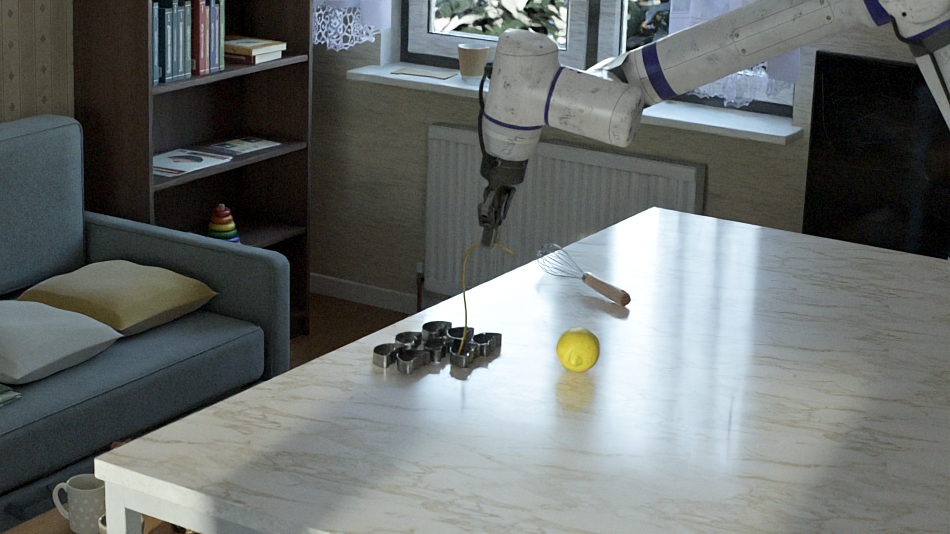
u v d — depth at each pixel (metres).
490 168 2.893
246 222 5.932
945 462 2.723
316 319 6.173
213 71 5.393
